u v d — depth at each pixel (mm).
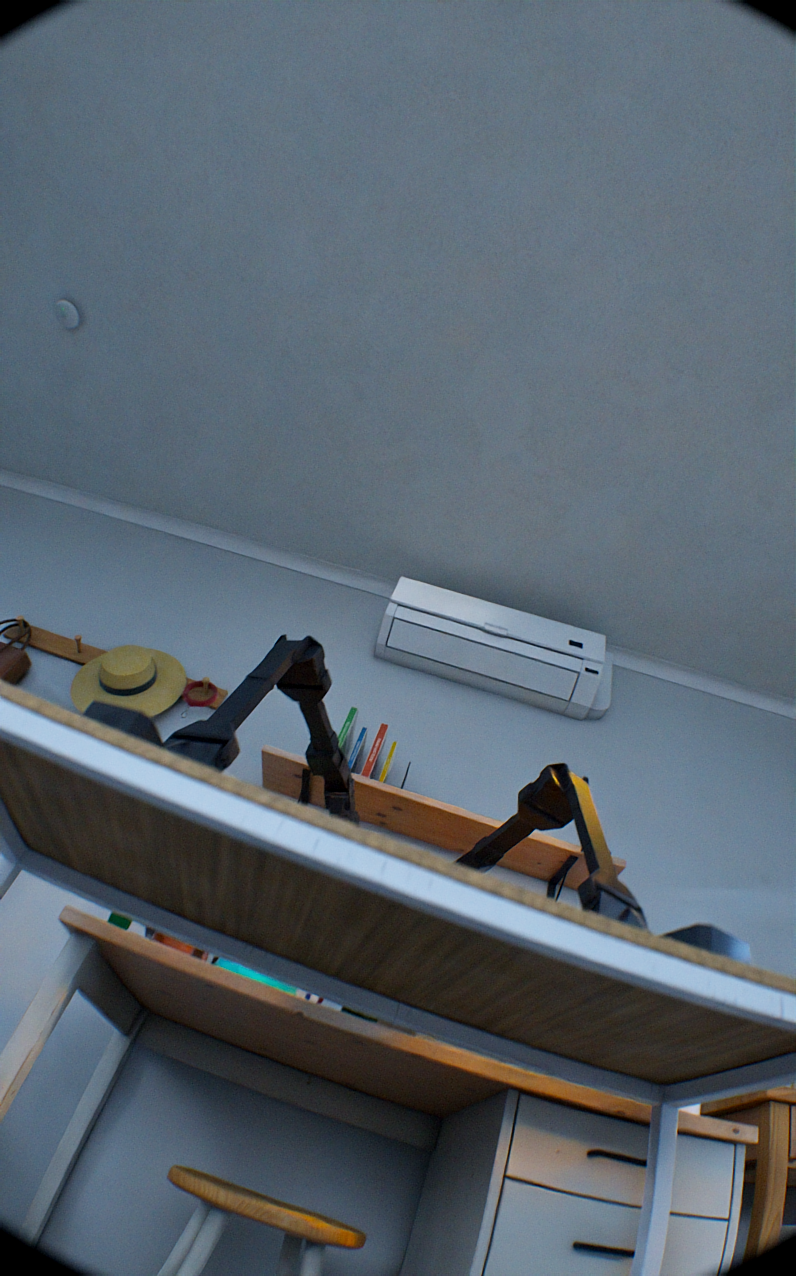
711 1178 842
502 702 2276
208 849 685
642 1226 739
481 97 1429
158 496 2634
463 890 564
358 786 1737
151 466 2533
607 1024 734
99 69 1560
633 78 1312
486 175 1552
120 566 2501
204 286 1962
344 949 788
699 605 2264
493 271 1714
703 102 1303
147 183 1774
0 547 2483
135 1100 1282
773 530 1990
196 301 2004
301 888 686
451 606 2294
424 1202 1155
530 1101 909
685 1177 843
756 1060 710
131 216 1856
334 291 1870
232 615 2396
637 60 1282
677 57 1251
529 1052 867
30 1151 1163
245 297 1954
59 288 2089
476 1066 919
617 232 1560
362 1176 1244
